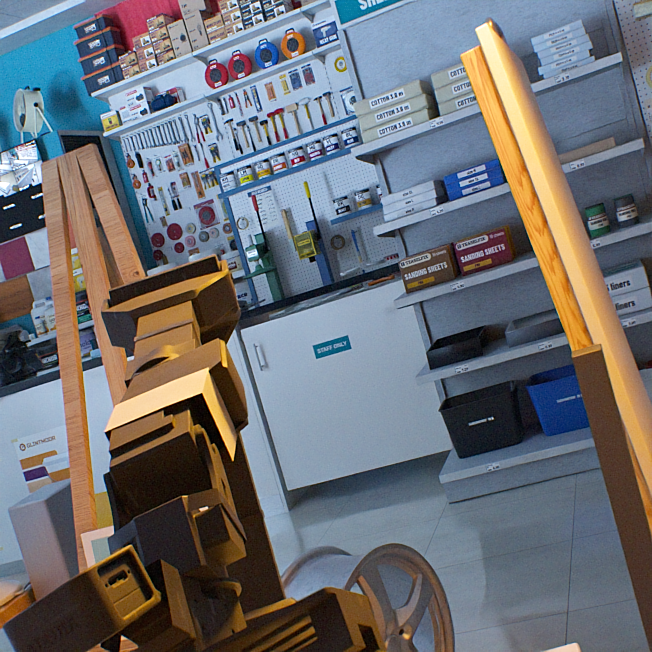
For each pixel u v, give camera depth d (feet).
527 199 4.578
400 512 15.405
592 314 4.551
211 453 1.652
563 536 12.230
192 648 1.429
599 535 11.886
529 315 15.750
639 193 15.035
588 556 11.382
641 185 15.009
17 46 37.739
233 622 1.537
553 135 15.228
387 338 16.727
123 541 1.537
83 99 37.627
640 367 15.431
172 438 1.641
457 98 14.590
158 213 37.239
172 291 2.460
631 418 4.578
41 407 18.611
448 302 16.056
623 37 14.720
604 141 14.042
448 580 12.052
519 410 15.524
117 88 36.008
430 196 14.817
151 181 37.111
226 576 1.606
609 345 4.603
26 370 20.065
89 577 1.248
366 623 1.443
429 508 15.121
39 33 37.021
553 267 4.596
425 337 16.198
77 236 6.416
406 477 17.296
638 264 14.514
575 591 10.588
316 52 33.538
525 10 15.050
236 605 1.570
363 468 17.202
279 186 24.203
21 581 7.608
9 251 35.198
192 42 34.717
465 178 14.638
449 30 15.386
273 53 34.149
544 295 15.641
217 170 24.512
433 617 9.041
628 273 14.200
